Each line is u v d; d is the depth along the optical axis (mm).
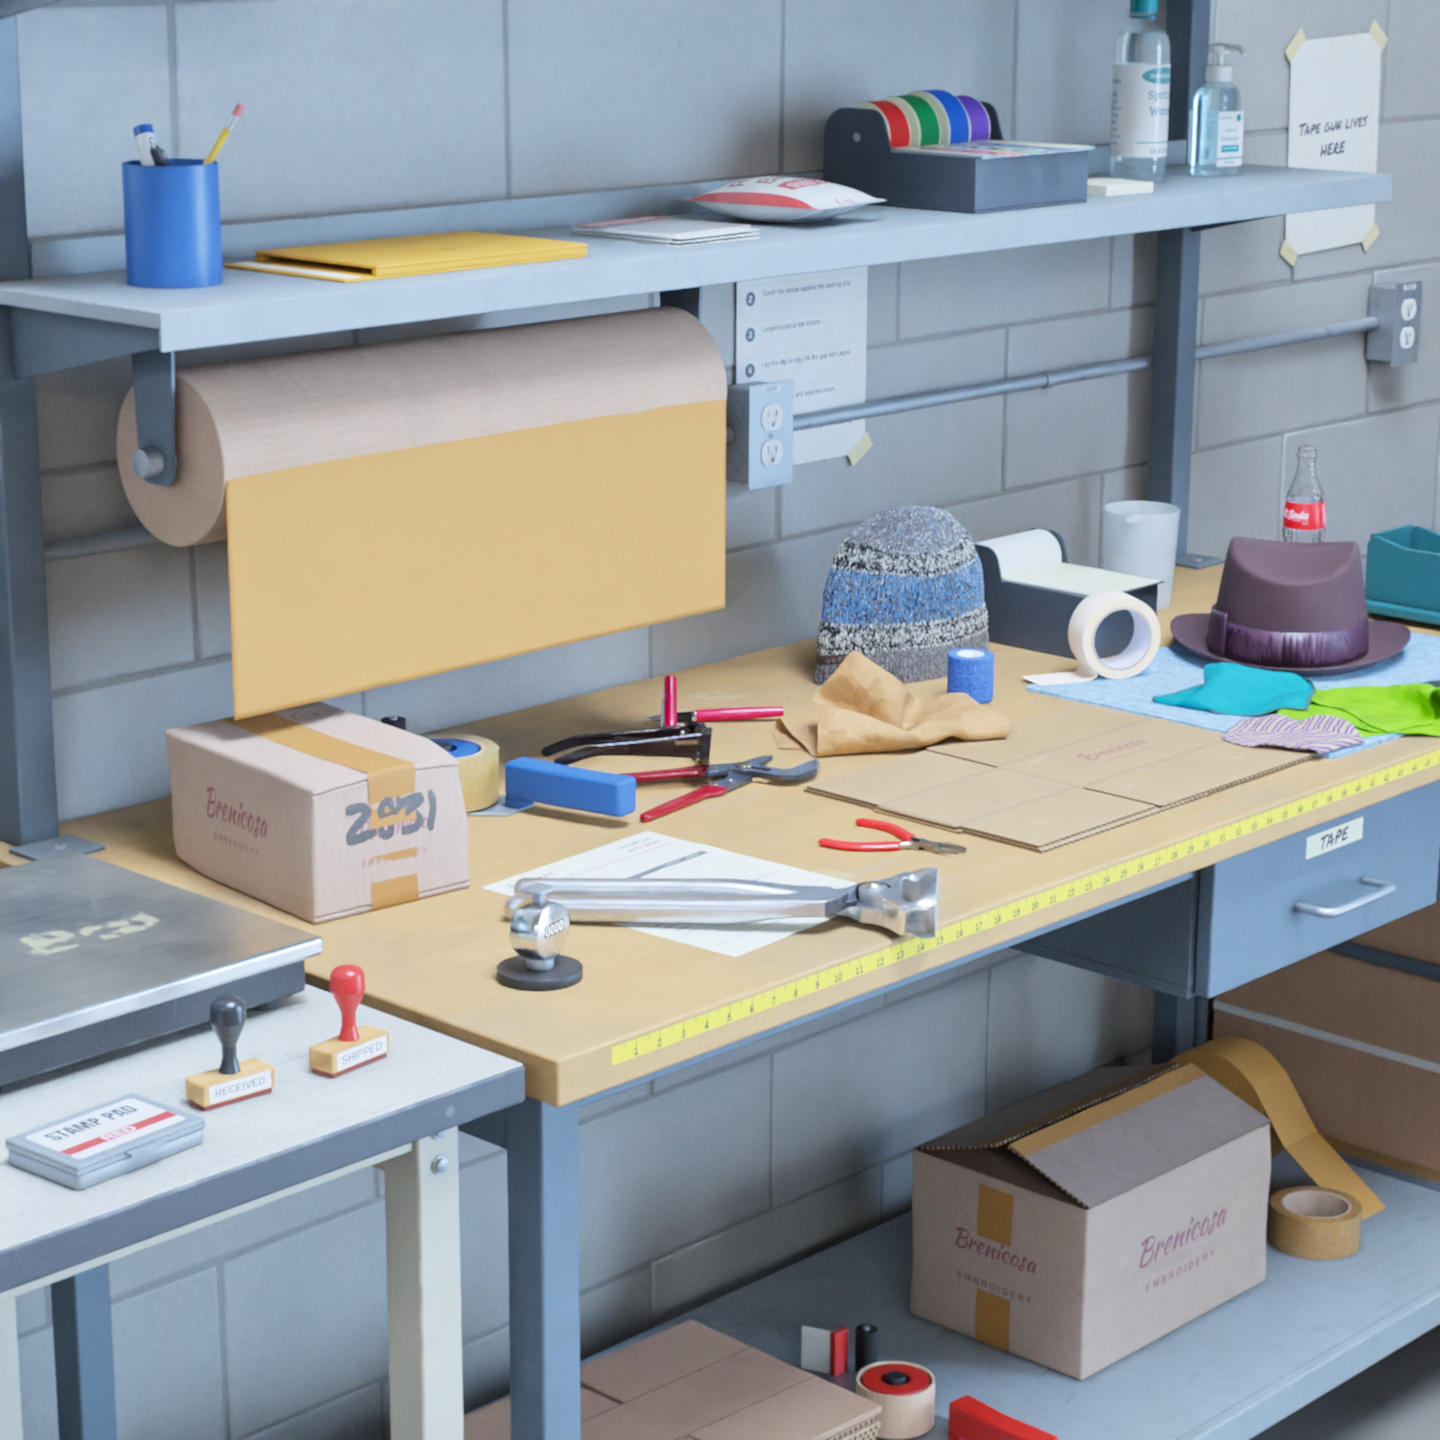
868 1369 3287
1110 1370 3404
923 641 3364
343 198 2977
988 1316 3449
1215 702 3243
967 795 2921
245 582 2636
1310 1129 3873
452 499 2790
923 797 2913
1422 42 4312
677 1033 2364
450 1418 2335
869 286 3557
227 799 2638
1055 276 3806
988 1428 3193
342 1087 2220
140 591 2886
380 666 2763
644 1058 2343
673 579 3019
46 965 2303
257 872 2620
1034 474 3846
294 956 2353
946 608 3377
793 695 3312
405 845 2610
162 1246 3050
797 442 3509
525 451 2845
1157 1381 3379
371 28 2965
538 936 2413
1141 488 4016
